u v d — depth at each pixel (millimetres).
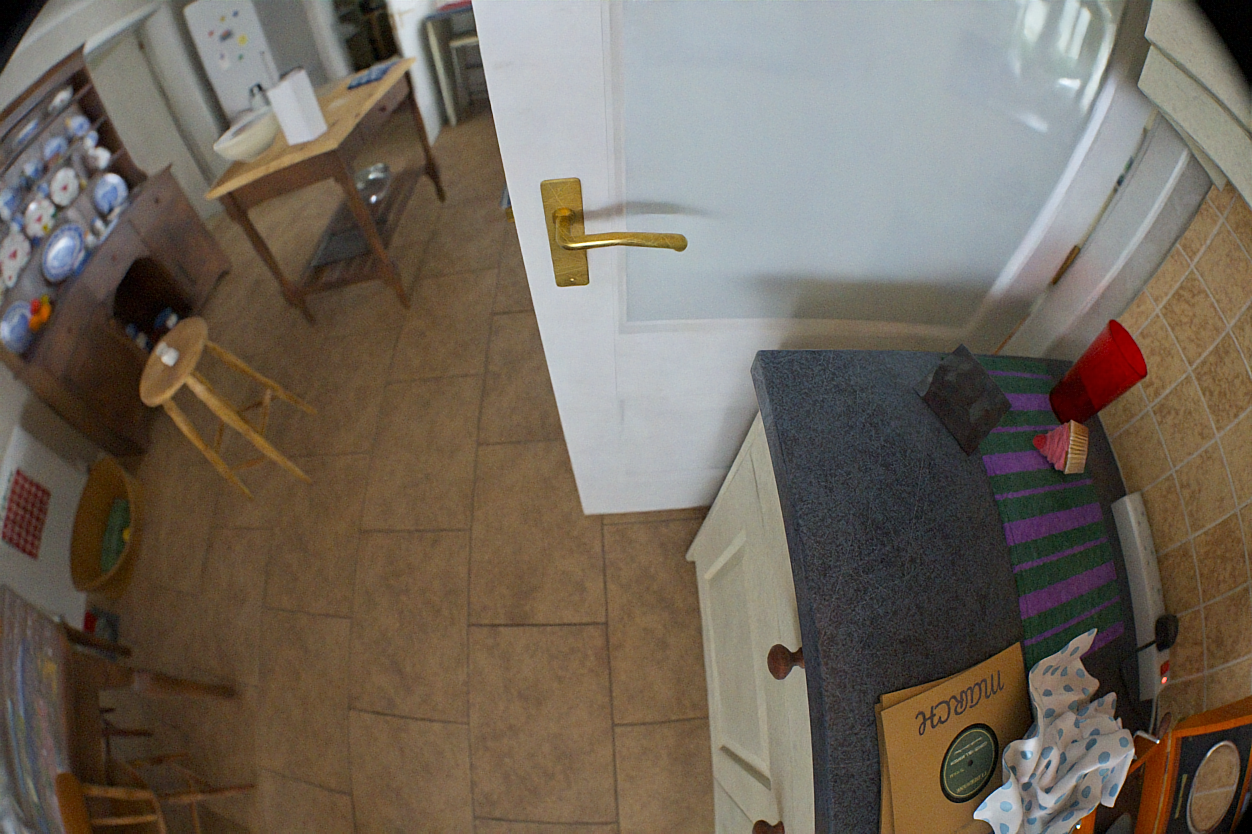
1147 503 321
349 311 1796
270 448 1219
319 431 1513
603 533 1323
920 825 235
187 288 1737
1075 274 423
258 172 1018
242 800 868
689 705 1088
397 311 1770
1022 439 409
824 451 417
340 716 1060
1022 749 217
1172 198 183
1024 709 266
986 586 342
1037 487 380
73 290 903
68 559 1032
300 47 1933
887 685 313
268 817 857
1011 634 315
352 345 1698
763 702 572
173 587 1213
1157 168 183
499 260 1878
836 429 428
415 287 1832
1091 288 395
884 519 383
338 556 1295
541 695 1112
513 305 1743
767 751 536
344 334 1732
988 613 329
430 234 2017
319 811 901
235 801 860
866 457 413
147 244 1356
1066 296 454
